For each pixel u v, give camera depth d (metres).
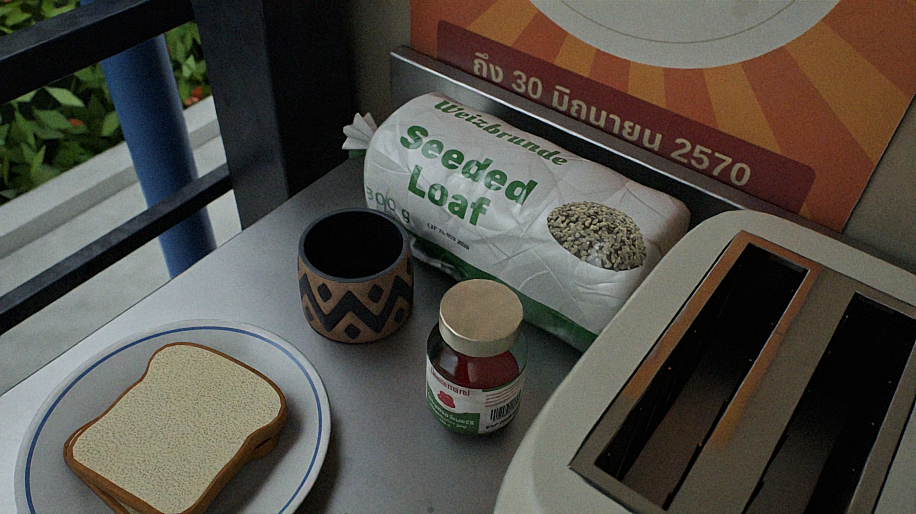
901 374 0.342
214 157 2.126
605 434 0.312
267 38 0.663
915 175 0.511
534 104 0.672
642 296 0.371
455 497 0.495
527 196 0.543
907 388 0.335
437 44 0.712
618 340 0.350
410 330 0.596
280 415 0.497
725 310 0.436
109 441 0.480
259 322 0.596
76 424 0.511
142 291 1.754
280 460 0.500
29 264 1.802
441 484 0.501
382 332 0.582
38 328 1.664
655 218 0.520
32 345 1.630
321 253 0.612
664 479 0.377
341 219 0.599
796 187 0.566
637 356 0.343
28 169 1.883
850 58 0.493
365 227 0.610
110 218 1.929
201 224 1.102
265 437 0.497
